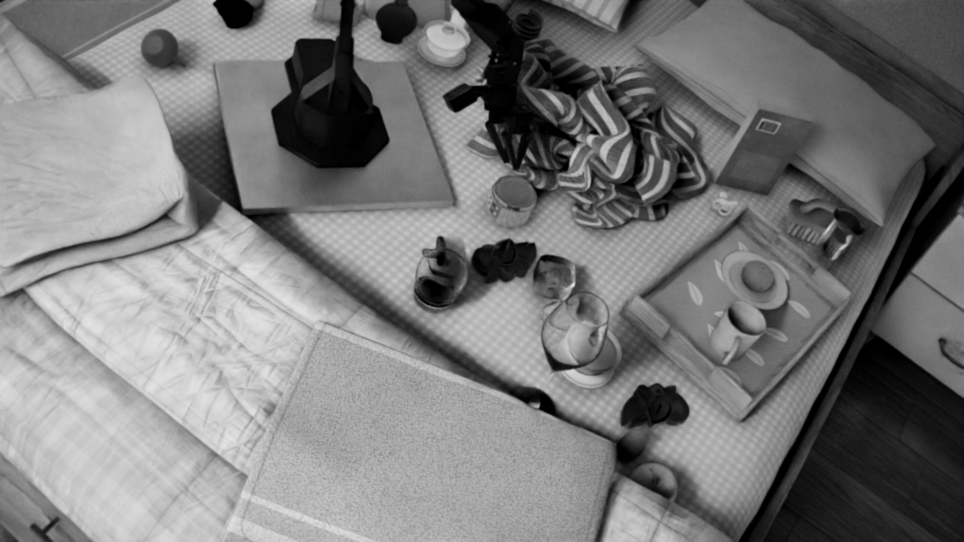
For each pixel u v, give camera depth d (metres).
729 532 1.572
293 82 1.907
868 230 2.146
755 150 2.020
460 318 1.693
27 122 1.480
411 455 1.347
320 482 1.297
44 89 1.584
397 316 1.661
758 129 1.978
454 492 1.325
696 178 2.023
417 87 2.037
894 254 2.379
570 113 1.896
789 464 1.883
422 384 1.410
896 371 2.671
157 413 1.354
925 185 2.509
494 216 1.842
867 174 2.104
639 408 1.649
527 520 1.323
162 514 1.275
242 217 1.523
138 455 1.303
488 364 1.648
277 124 1.825
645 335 1.769
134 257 1.436
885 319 2.558
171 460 1.317
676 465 1.616
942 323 2.464
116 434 1.314
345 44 1.702
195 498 1.294
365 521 1.282
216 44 1.964
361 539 1.275
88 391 1.344
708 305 1.850
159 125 1.521
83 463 1.291
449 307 1.693
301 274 1.486
